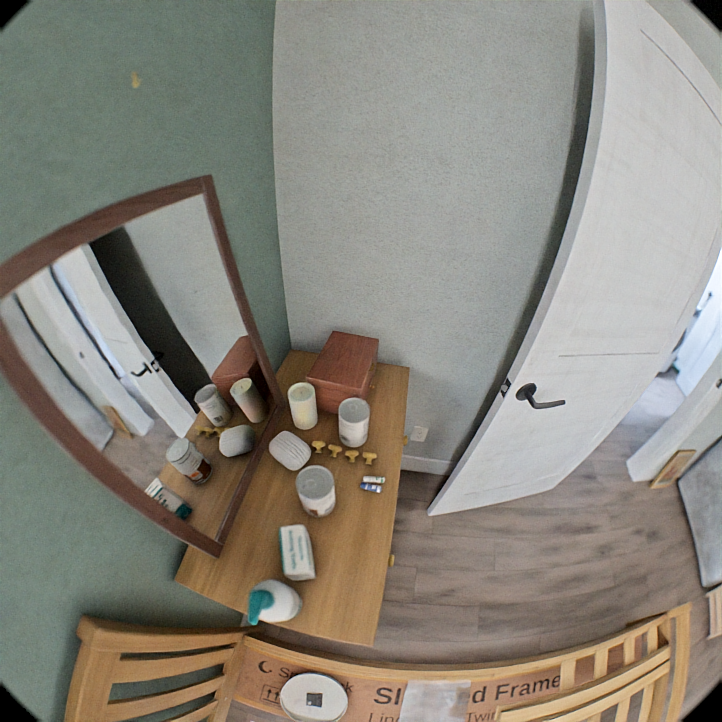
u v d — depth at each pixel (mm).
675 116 193
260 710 504
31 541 142
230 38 301
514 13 273
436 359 1001
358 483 630
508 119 483
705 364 1631
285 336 1015
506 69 396
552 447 973
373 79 486
